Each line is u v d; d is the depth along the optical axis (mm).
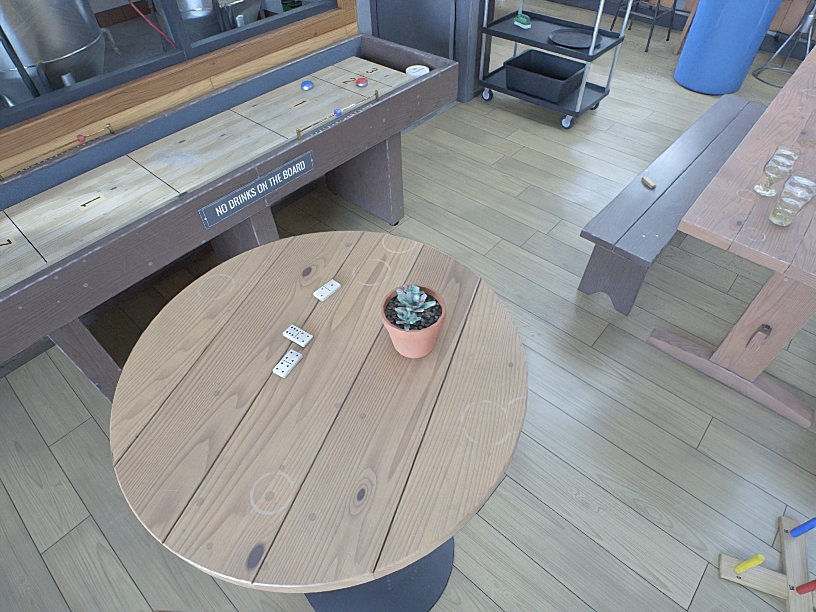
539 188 2877
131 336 2169
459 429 684
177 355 783
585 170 3000
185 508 619
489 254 2489
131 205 1605
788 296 1563
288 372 751
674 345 2002
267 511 612
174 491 631
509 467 1721
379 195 2536
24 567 1517
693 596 1429
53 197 1652
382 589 1445
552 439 1790
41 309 1349
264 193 1756
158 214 1492
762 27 3297
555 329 2145
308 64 2362
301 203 2825
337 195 2871
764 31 3336
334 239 973
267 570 565
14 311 1295
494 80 3606
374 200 2594
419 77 2137
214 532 595
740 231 1425
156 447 674
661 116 3466
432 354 774
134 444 677
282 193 1827
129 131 1886
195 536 592
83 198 1642
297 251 950
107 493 1682
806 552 1481
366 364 763
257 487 633
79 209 1599
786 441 1757
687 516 1589
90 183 1704
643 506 1616
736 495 1630
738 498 1623
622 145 3198
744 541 1529
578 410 1869
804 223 1446
